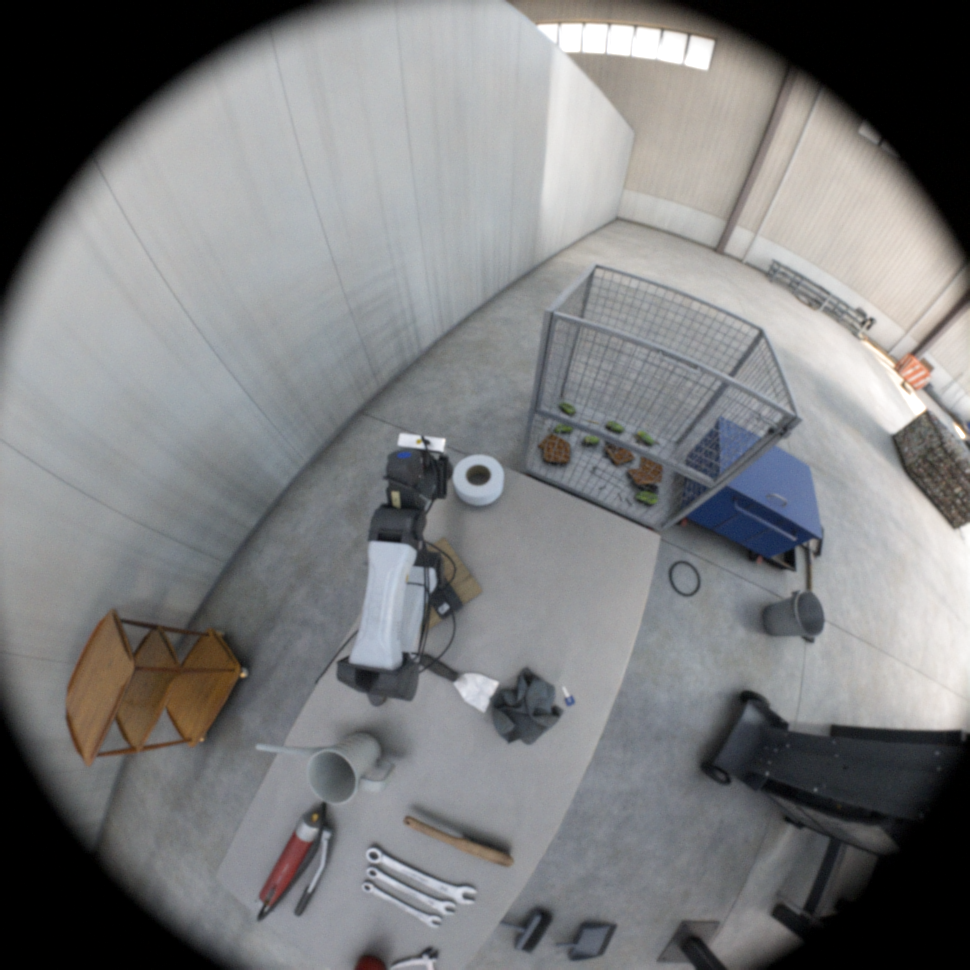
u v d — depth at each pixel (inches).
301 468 74.01
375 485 72.98
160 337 28.80
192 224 23.27
